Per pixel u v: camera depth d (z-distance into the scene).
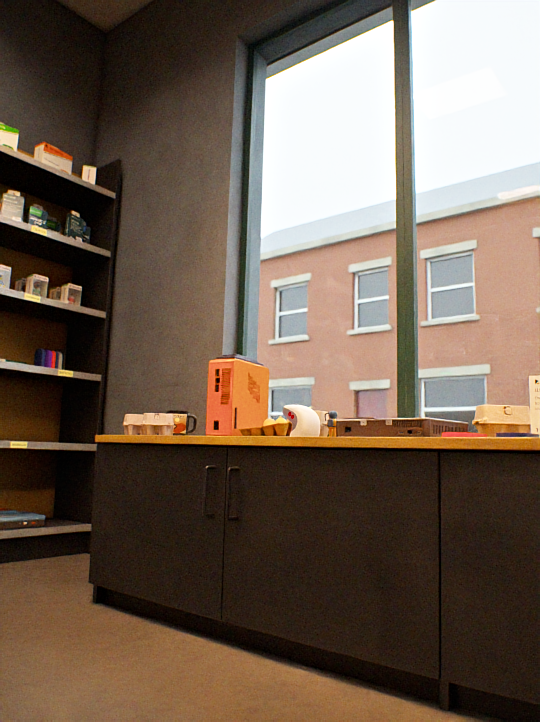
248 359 2.010
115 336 2.953
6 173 2.747
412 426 1.471
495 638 1.079
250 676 1.296
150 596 1.679
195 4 2.932
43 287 2.806
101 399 2.847
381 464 1.279
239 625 1.462
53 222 2.944
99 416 2.831
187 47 2.920
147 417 1.838
